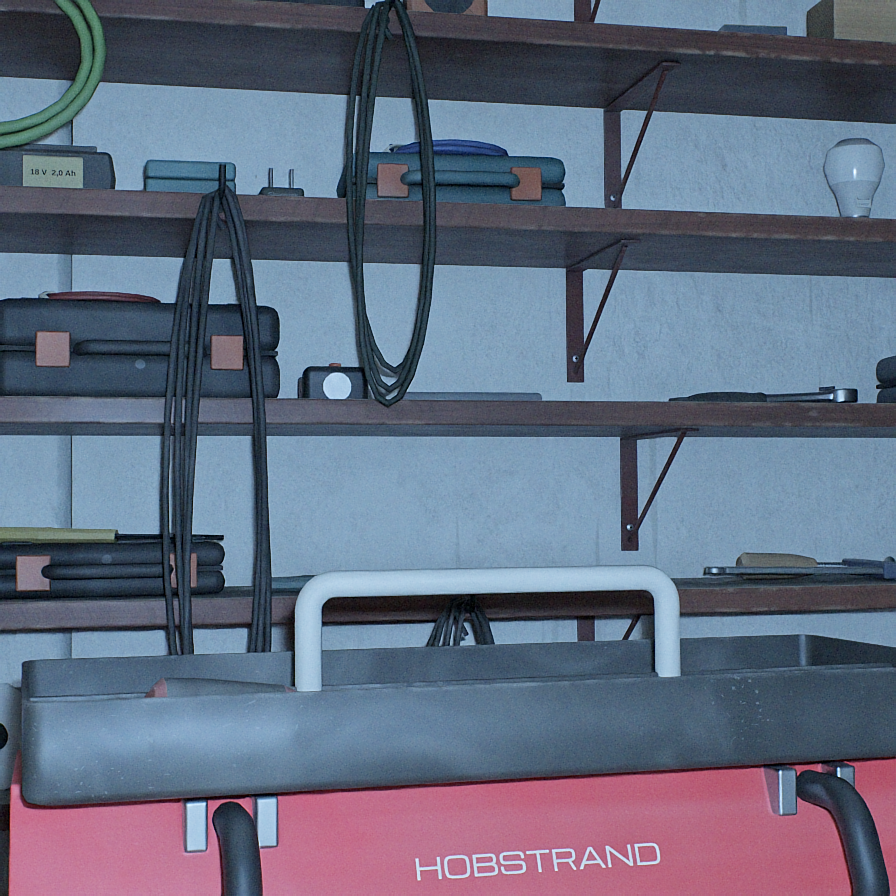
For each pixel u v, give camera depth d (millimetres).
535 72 1432
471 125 1535
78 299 1291
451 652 911
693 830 777
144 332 1296
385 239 1373
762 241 1400
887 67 1425
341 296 1499
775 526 1591
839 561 1606
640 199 1573
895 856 795
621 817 772
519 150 1546
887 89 1500
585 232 1347
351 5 1347
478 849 748
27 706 659
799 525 1597
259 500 1220
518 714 715
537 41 1342
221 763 677
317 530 1484
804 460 1601
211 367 1305
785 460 1596
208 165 1286
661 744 734
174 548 1299
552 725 719
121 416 1250
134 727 667
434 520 1511
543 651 927
